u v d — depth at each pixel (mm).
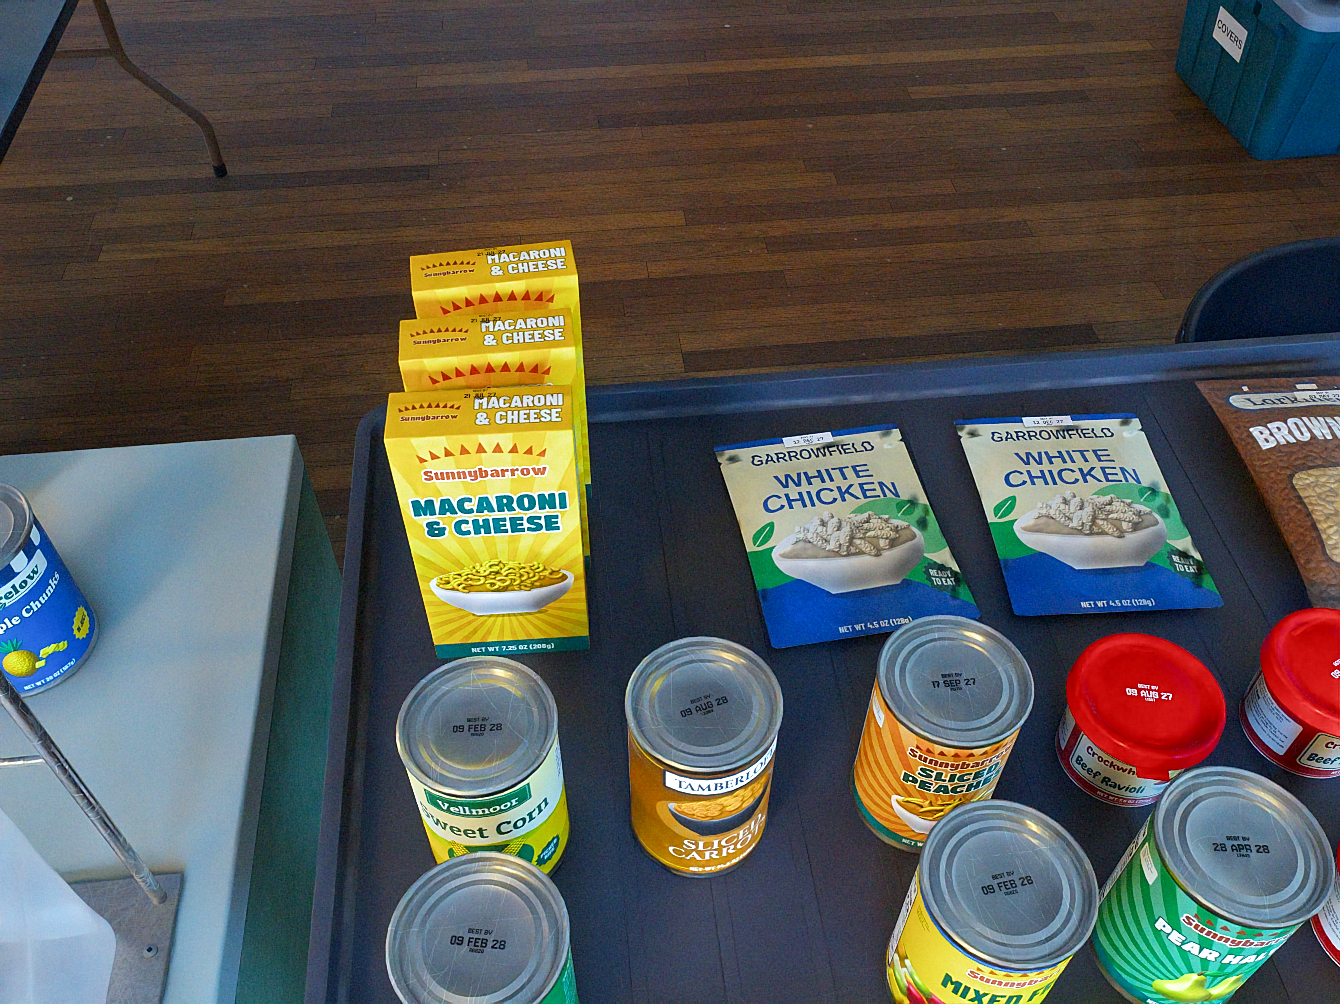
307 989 549
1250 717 659
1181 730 598
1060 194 2661
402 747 533
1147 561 733
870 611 713
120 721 750
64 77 2976
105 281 2427
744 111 2889
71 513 866
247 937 699
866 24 3193
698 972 578
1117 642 634
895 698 557
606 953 583
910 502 773
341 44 3099
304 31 3145
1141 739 595
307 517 941
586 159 2743
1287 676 619
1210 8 2815
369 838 623
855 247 2523
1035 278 2455
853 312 2377
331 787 618
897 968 550
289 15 3205
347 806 627
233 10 3222
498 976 469
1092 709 605
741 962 581
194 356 2275
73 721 749
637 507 780
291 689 848
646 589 735
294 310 2369
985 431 819
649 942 587
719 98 2929
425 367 605
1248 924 482
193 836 698
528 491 597
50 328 2327
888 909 599
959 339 2324
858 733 666
